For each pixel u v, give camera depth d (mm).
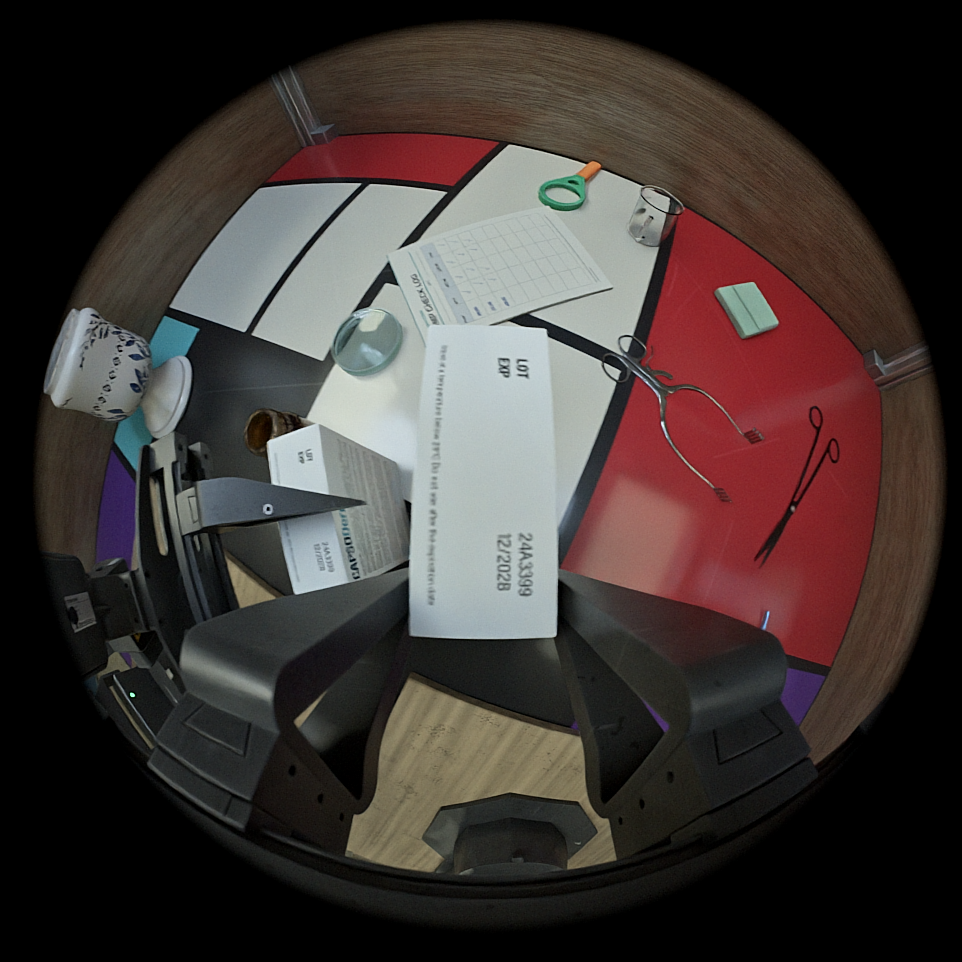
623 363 315
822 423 305
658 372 314
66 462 219
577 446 311
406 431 315
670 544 300
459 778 263
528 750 266
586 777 56
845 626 277
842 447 304
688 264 330
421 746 268
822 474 301
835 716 202
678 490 305
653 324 322
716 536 299
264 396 323
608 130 273
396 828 252
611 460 309
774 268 332
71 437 223
